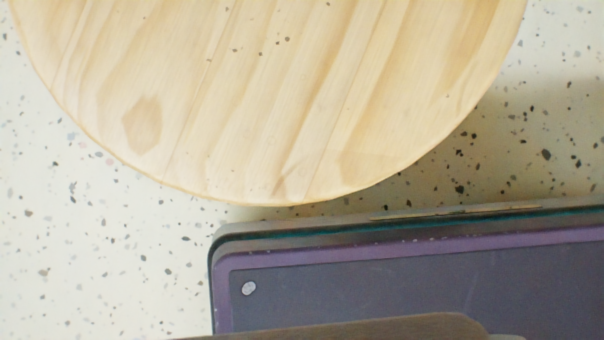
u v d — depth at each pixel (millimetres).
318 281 1102
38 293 1335
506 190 1354
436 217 1199
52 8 869
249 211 1342
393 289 1106
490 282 1109
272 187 883
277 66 882
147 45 876
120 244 1337
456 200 1352
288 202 887
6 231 1331
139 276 1339
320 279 1102
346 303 1104
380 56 884
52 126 1329
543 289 1112
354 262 1103
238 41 880
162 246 1339
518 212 1197
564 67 1352
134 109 875
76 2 871
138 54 875
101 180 1334
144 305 1341
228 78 880
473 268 1108
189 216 1339
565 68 1352
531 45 1349
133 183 1335
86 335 1339
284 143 881
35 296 1335
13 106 1326
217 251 1152
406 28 884
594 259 1113
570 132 1355
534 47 1349
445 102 885
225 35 879
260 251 1101
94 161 1332
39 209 1332
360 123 883
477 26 884
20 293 1334
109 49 873
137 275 1339
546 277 1112
